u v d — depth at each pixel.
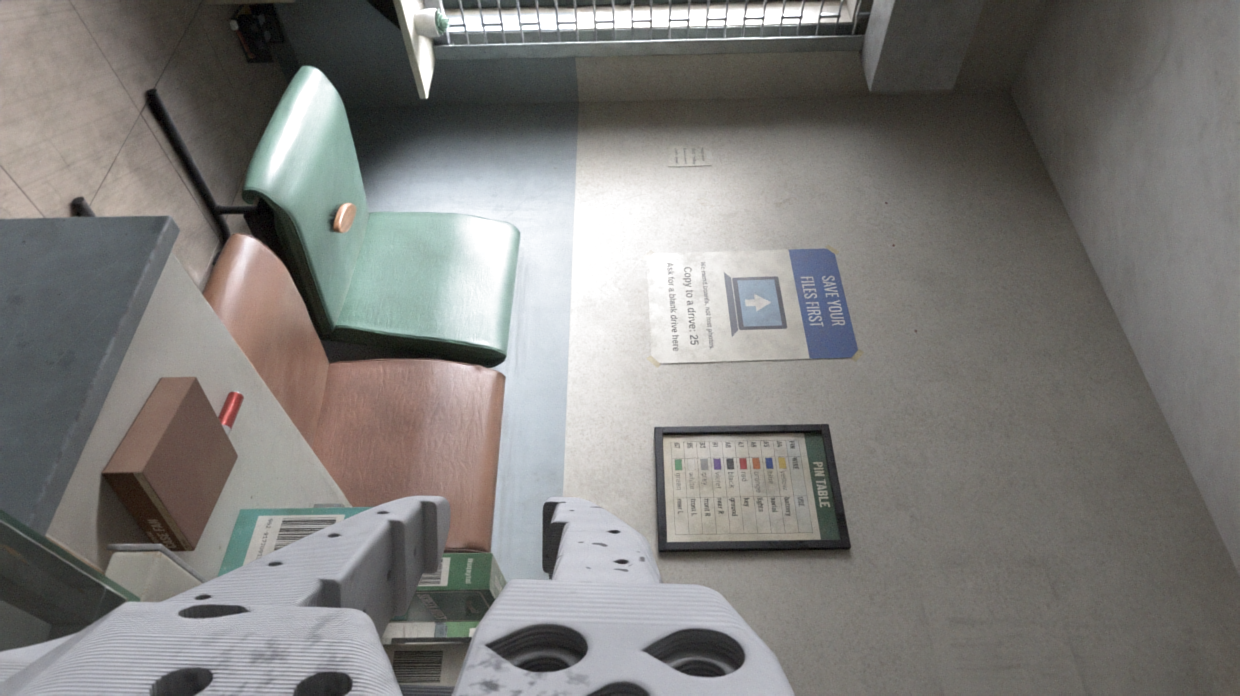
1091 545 1.908
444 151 2.804
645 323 2.333
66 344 0.556
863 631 1.801
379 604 0.104
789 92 2.924
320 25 2.693
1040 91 2.715
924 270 2.430
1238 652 1.757
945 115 2.859
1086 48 2.438
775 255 2.476
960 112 2.867
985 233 2.515
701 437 2.097
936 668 1.751
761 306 2.358
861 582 1.867
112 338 0.559
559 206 2.629
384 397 1.969
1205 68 1.937
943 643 1.782
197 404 0.644
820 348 2.263
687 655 0.052
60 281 0.591
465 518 1.835
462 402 1.996
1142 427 2.093
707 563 1.902
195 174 2.211
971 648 1.774
